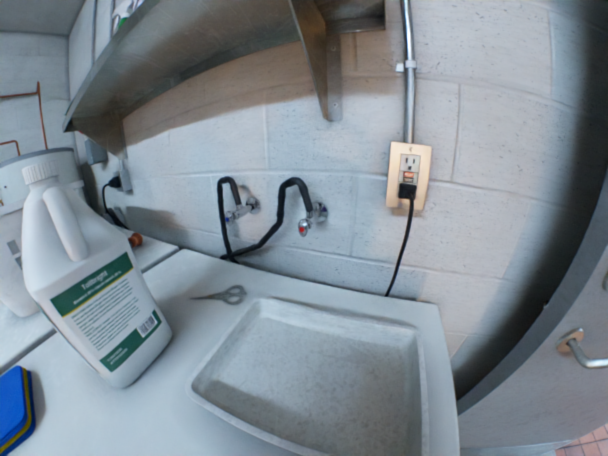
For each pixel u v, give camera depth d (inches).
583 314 4.53
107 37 18.01
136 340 7.59
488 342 15.19
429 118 11.03
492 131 9.29
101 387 6.21
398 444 4.95
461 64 8.32
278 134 15.98
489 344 15.21
